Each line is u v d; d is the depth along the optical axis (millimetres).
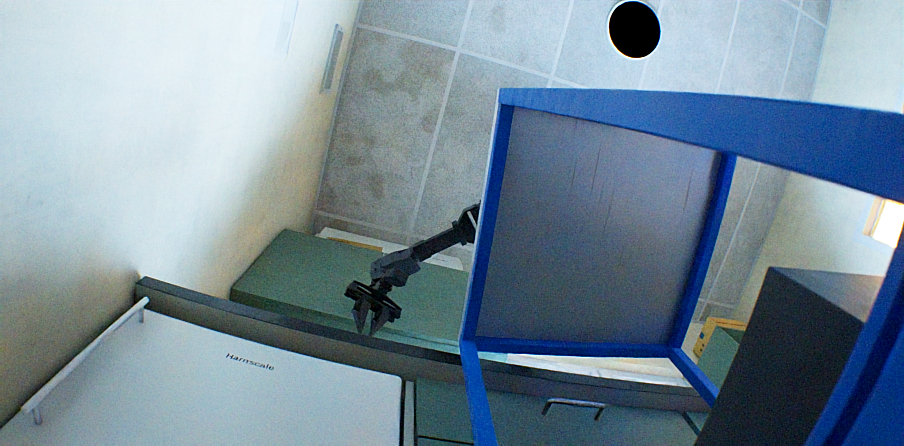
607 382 900
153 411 538
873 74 2151
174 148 849
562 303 803
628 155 732
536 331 817
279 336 815
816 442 105
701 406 920
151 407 543
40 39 401
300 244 1939
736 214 2965
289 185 2023
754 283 3052
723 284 3124
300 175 2212
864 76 2229
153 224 828
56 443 415
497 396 840
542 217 756
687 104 191
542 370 895
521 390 871
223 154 1136
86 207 587
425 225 2888
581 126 715
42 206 480
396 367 843
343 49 2444
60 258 539
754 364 200
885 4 2030
